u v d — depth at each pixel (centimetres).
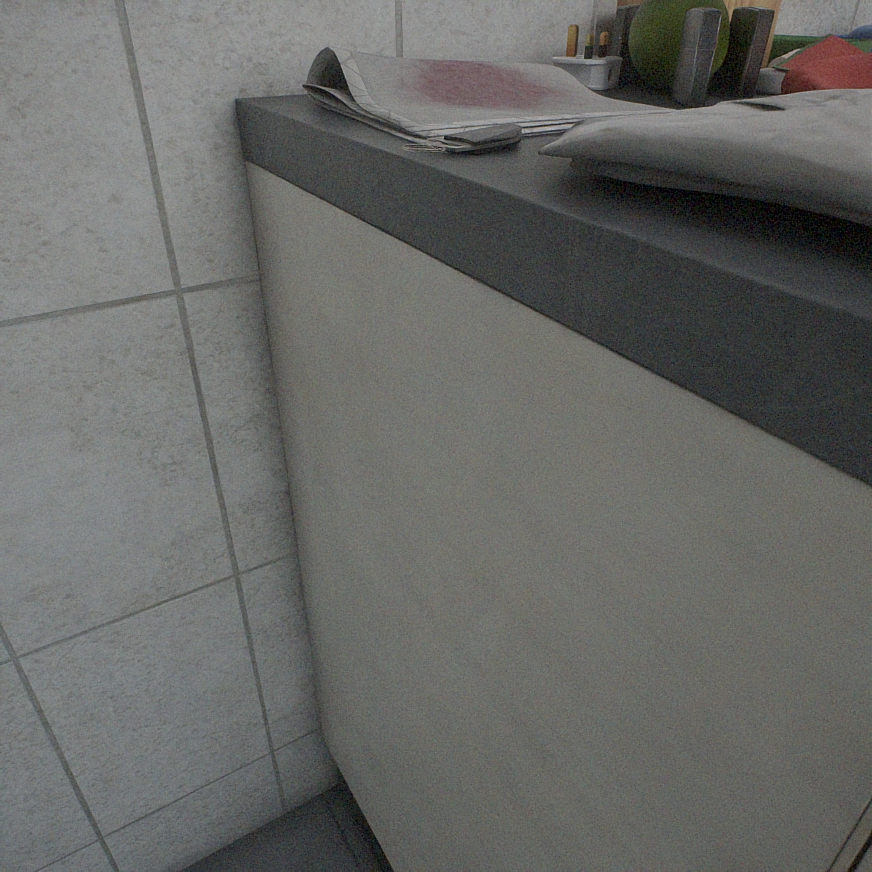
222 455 63.4
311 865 89.2
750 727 23.7
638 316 22.7
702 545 23.3
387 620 54.2
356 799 83.8
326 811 95.1
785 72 51.8
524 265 27.0
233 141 51.5
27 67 43.2
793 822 23.3
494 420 32.3
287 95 51.7
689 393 21.9
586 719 32.8
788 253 20.5
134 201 49.9
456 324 32.8
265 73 50.5
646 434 24.0
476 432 34.0
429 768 55.7
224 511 66.6
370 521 51.0
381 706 62.6
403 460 42.7
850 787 20.9
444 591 43.0
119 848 80.5
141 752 75.3
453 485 37.8
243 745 83.6
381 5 52.6
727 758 25.2
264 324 59.6
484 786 46.5
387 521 48.0
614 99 48.0
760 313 18.9
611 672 29.9
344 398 48.4
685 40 46.7
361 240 39.0
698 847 28.2
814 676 20.9
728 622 23.2
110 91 46.0
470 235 29.5
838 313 17.0
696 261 20.1
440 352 34.9
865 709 19.7
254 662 78.3
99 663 66.9
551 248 25.4
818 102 31.8
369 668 62.5
